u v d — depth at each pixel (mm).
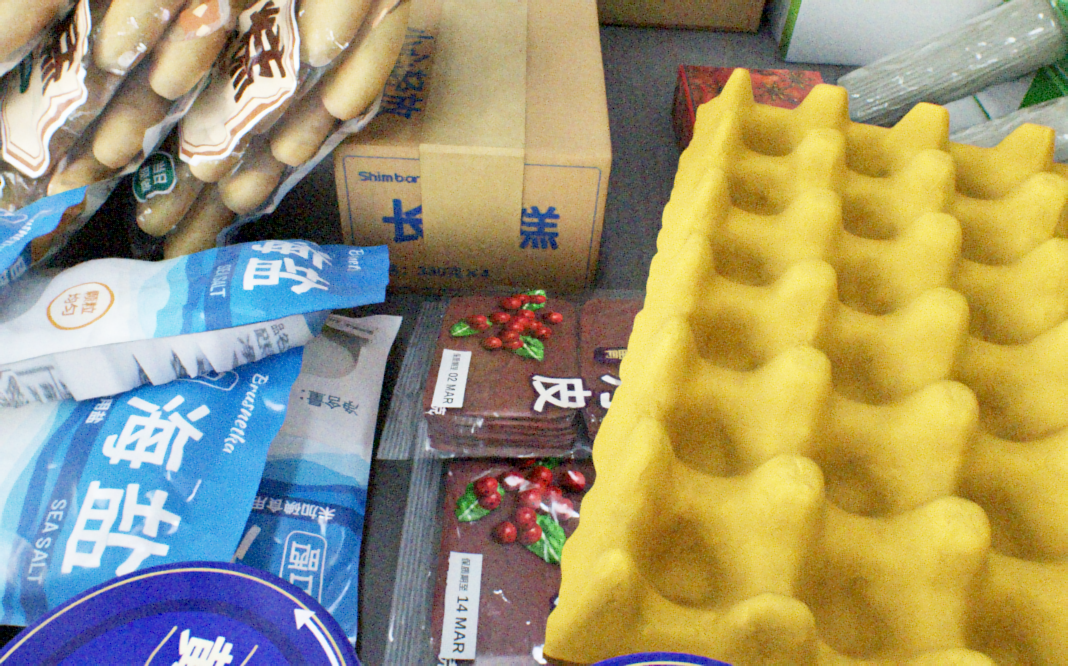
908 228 342
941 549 237
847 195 378
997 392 308
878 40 647
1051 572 247
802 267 308
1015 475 275
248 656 184
